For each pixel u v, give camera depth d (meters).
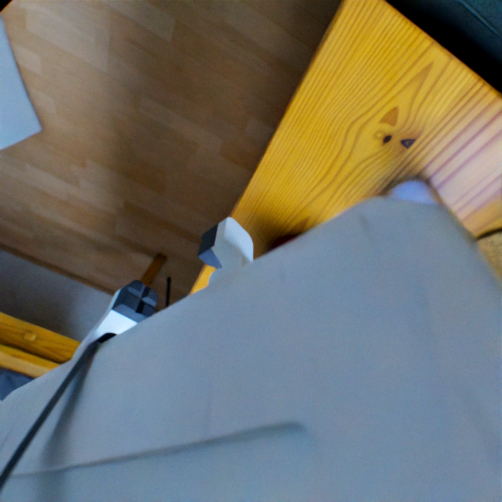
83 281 1.816
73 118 1.067
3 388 1.085
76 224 1.484
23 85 0.971
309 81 0.241
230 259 0.088
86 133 1.102
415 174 0.281
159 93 0.951
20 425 0.095
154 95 0.959
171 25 0.813
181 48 0.849
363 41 0.216
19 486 0.076
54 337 1.053
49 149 1.184
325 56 0.227
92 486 0.057
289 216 0.343
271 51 0.817
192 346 0.060
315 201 0.323
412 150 0.265
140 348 0.074
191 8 0.778
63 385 0.083
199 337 0.060
